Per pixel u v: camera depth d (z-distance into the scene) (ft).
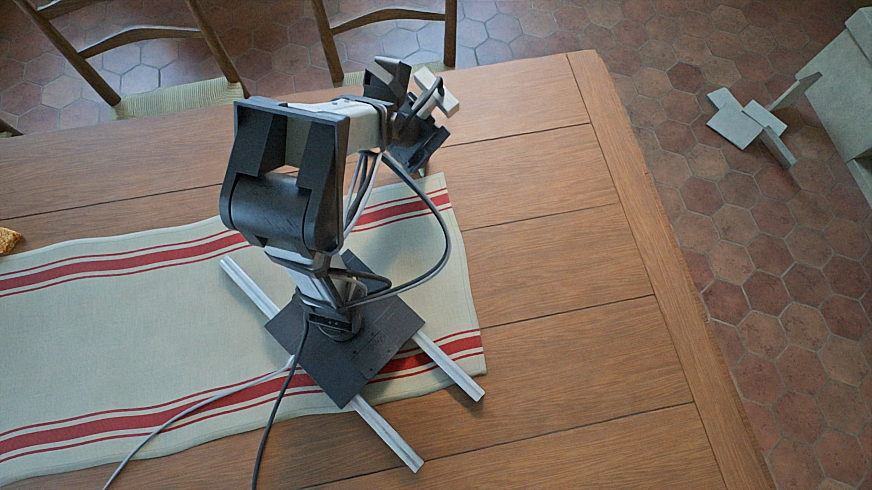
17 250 2.685
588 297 2.638
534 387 2.462
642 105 6.125
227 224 1.307
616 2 6.755
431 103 2.342
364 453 2.338
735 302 5.206
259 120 1.267
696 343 2.556
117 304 2.580
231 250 2.700
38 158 2.897
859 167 5.708
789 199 5.671
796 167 5.830
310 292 1.809
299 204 1.247
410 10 3.962
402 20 6.574
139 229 2.742
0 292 2.592
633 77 6.284
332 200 1.336
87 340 2.509
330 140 1.252
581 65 3.217
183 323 2.549
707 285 5.271
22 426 2.353
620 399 2.447
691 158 5.853
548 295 2.638
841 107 5.762
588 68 3.209
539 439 2.372
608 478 2.314
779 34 6.589
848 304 5.218
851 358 5.008
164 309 2.574
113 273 2.641
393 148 2.556
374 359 2.378
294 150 1.389
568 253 2.729
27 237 2.714
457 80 3.156
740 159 5.859
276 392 2.428
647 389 2.467
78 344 2.501
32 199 2.798
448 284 2.647
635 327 2.583
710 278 5.301
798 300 5.225
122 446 2.327
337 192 1.309
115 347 2.498
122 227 2.745
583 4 6.732
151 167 2.887
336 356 2.413
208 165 2.898
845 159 5.832
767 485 2.314
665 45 6.488
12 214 2.762
